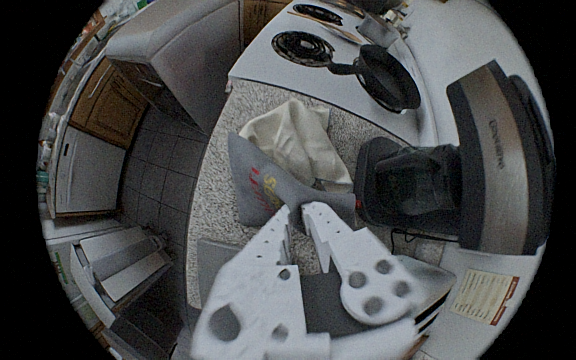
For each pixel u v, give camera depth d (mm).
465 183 83
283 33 312
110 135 500
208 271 198
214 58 574
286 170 252
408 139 364
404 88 384
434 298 100
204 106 779
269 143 260
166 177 956
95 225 354
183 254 911
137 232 564
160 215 900
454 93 91
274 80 285
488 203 50
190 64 449
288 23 327
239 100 262
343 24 399
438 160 141
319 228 72
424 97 356
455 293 135
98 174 432
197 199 225
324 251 57
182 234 936
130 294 242
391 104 330
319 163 259
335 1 439
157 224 880
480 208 59
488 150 54
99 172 442
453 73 232
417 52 389
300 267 251
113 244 309
